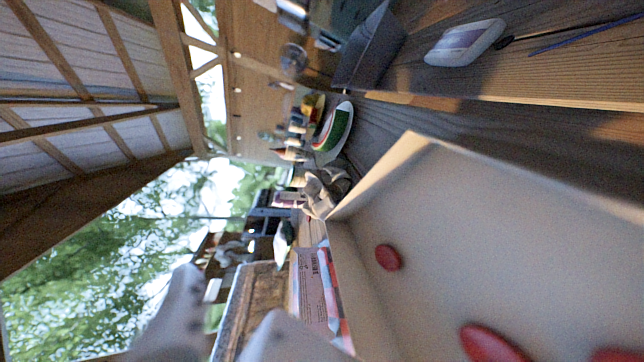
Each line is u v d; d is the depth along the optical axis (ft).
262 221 4.946
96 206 5.498
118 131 6.871
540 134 0.264
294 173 1.558
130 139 7.433
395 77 2.212
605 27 0.721
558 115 1.588
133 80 6.412
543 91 0.871
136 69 6.420
